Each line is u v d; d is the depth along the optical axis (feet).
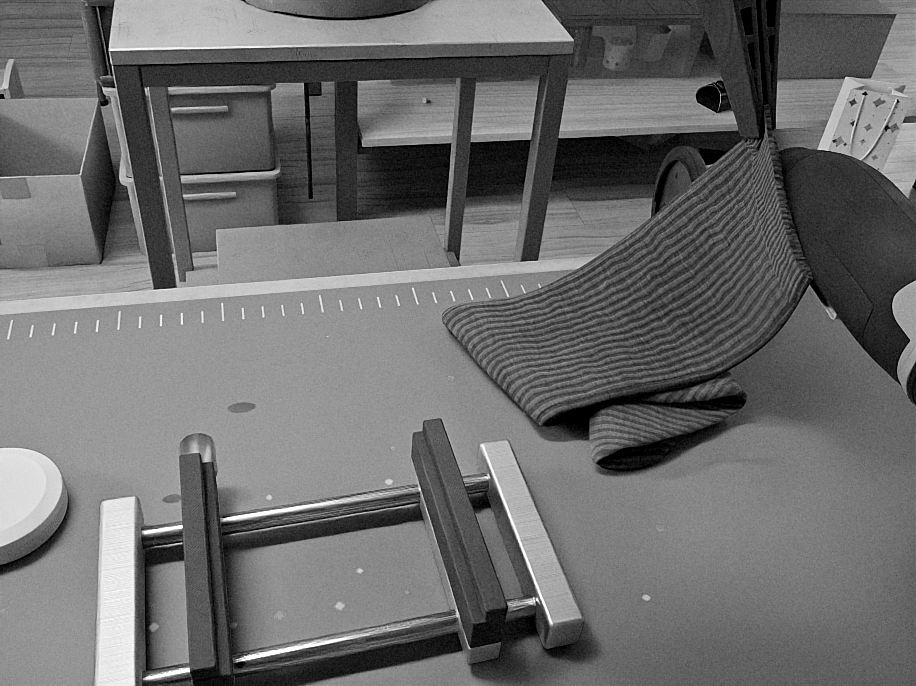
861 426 1.393
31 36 8.292
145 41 2.751
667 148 7.575
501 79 6.657
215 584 0.977
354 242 4.314
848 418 1.404
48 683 0.979
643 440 1.271
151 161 2.955
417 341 1.465
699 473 1.291
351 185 5.998
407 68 2.959
